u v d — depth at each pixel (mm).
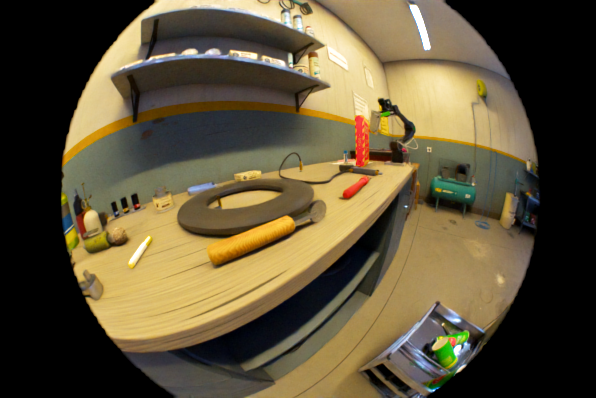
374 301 800
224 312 89
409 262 1075
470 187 1315
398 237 914
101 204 207
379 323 613
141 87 234
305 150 988
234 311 93
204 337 70
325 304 441
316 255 164
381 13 649
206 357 104
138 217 267
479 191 1314
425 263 988
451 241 1114
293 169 862
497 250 495
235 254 152
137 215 281
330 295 479
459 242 1033
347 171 622
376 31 1099
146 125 344
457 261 811
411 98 1956
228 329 89
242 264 152
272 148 815
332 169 777
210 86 499
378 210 289
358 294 802
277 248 182
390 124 2380
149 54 186
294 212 248
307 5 591
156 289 86
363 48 1425
